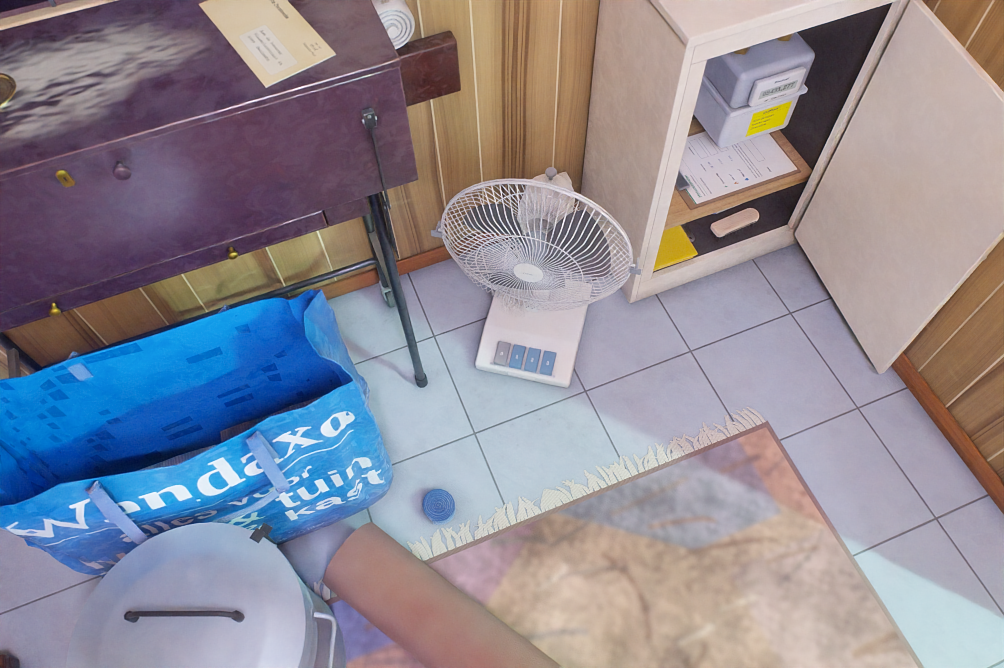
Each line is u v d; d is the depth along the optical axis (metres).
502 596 1.690
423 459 1.864
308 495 1.579
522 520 1.778
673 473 1.824
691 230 2.090
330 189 1.276
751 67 1.645
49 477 1.544
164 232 1.214
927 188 1.545
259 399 1.671
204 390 1.556
